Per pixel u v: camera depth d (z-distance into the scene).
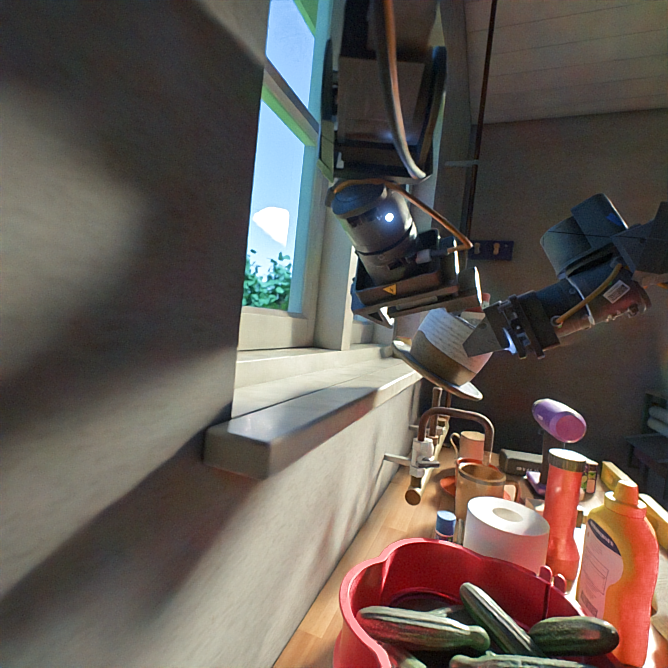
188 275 0.218
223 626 0.293
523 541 0.491
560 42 1.232
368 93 0.226
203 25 0.208
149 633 0.221
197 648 0.265
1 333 0.137
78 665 0.181
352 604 0.419
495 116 1.682
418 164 0.273
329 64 0.249
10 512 0.146
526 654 0.377
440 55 0.230
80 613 0.179
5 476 0.143
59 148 0.148
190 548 0.247
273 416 0.288
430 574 0.502
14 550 0.149
